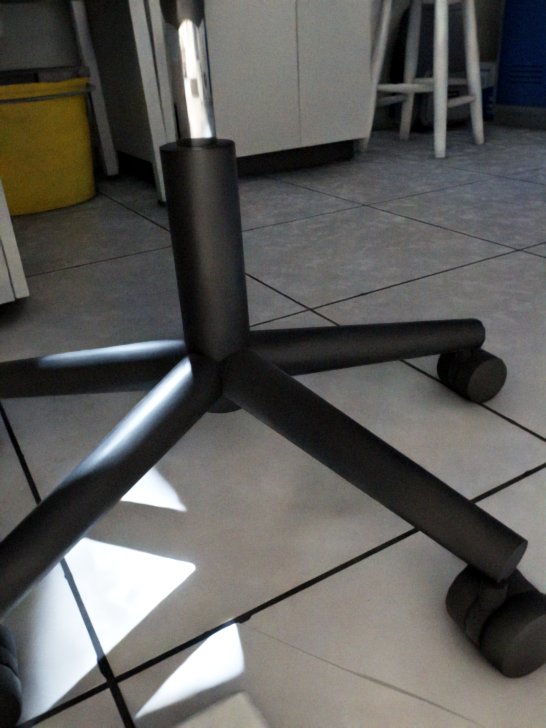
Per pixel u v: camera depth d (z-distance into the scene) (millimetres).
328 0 1567
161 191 1429
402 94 2000
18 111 1355
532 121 2134
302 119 1654
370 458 401
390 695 361
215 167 421
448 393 650
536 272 944
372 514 495
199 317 468
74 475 396
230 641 399
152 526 497
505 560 345
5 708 337
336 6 1583
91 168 1555
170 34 394
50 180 1451
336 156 1819
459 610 374
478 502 501
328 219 1271
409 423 605
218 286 457
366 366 712
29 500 534
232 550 469
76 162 1489
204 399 467
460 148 1898
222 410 504
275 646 394
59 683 379
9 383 548
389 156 1846
